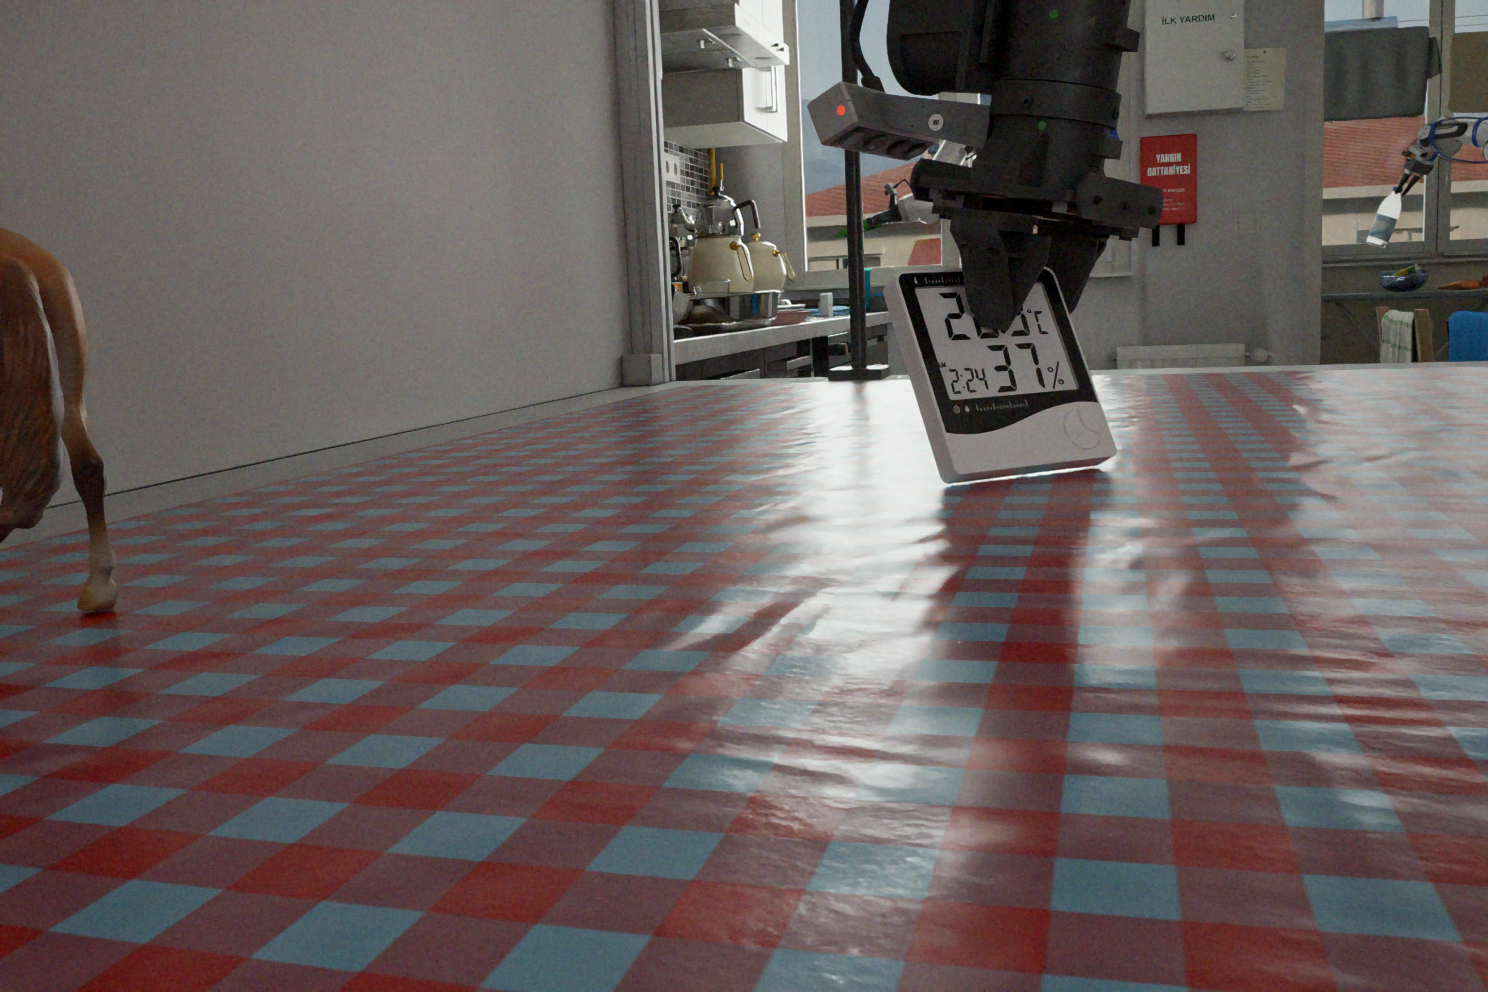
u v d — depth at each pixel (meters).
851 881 0.202
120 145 0.728
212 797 0.249
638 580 0.431
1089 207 0.587
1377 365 1.297
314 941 0.189
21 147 0.660
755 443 0.826
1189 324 4.310
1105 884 0.197
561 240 1.318
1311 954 0.173
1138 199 0.634
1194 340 4.314
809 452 0.765
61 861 0.221
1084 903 0.191
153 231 0.754
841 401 1.124
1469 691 0.278
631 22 1.457
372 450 0.898
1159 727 0.265
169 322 0.767
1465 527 0.456
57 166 0.683
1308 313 4.238
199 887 0.209
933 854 0.210
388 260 1.002
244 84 0.833
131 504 0.678
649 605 0.394
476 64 1.140
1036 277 0.619
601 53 1.420
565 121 1.327
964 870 0.204
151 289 0.753
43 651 0.369
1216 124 4.190
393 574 0.459
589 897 0.200
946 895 0.196
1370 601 0.359
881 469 0.677
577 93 1.356
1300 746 0.250
